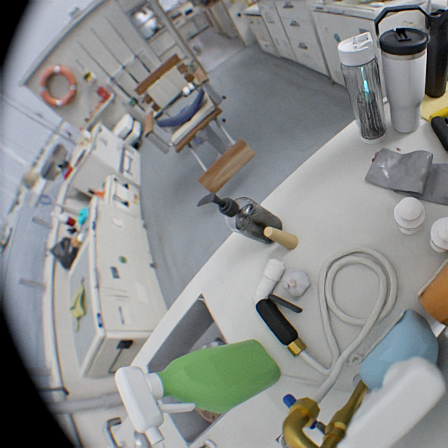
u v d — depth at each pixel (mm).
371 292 358
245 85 2197
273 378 256
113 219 935
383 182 453
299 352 287
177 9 3678
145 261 1075
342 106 1825
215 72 2569
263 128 1770
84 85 951
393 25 1190
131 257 946
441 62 472
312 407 146
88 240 619
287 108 1875
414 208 324
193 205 1418
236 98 2100
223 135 1785
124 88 1533
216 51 3106
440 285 209
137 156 1769
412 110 454
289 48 2052
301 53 1965
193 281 357
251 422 224
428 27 313
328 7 1185
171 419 180
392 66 349
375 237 406
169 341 291
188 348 359
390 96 422
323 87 1990
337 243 403
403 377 99
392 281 356
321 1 1275
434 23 390
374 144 511
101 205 853
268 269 343
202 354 179
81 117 1074
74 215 774
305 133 1695
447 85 608
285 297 353
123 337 509
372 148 506
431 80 526
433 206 431
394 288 349
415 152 457
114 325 494
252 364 242
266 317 309
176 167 1645
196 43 3908
